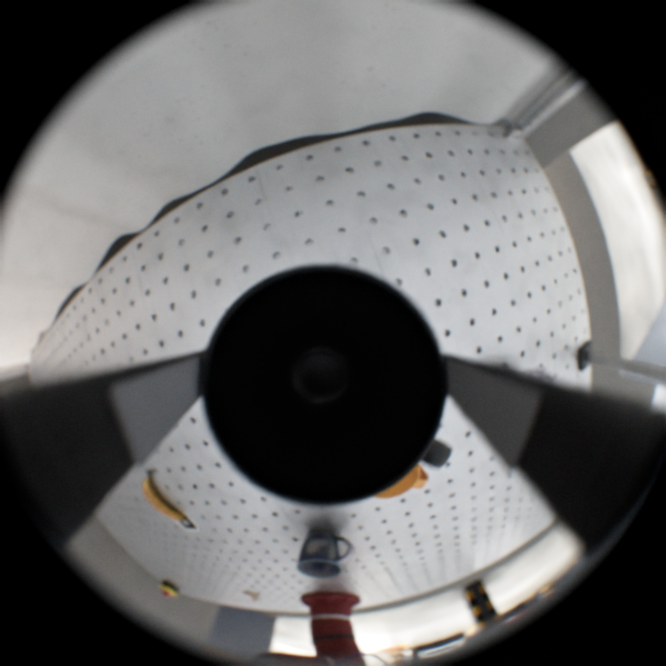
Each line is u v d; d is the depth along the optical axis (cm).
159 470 36.7
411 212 32.3
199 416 35.2
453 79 20.0
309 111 25.0
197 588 42.9
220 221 32.6
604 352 115.2
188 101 14.6
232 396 9.2
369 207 32.3
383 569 38.7
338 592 40.2
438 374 7.9
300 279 8.4
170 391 5.5
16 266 11.8
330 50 13.4
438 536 37.6
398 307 8.7
